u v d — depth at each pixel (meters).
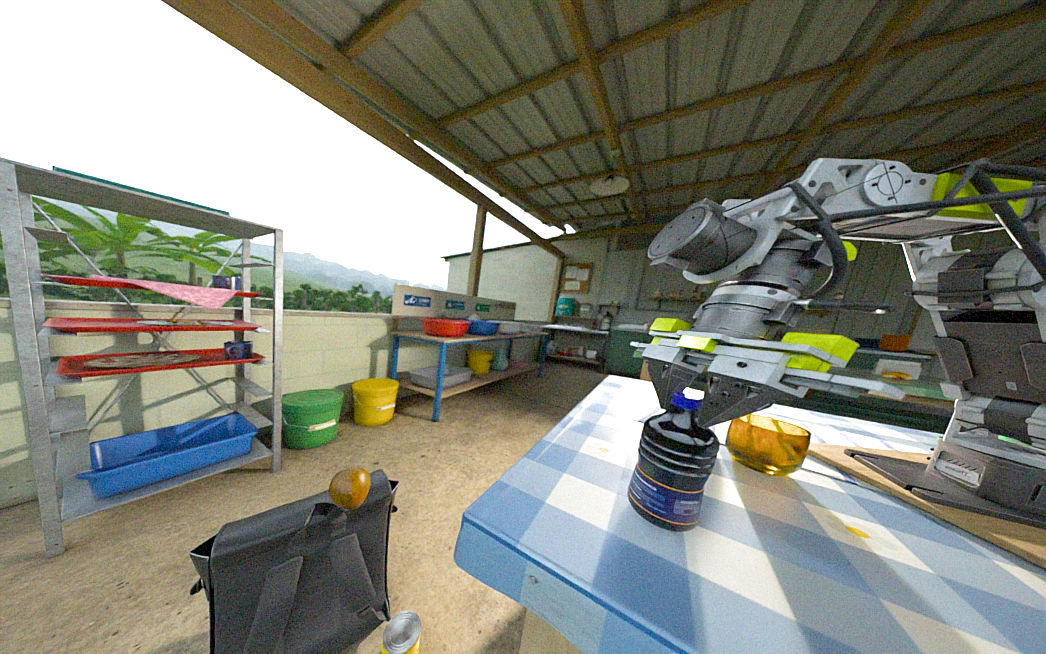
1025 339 0.255
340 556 0.523
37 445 0.652
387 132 1.612
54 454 0.870
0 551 0.704
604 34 1.245
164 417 1.079
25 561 0.684
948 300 0.267
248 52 1.106
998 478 0.294
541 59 1.389
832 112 1.508
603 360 3.988
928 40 1.191
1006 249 0.247
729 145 2.058
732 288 0.229
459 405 2.046
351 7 1.189
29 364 0.624
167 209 0.811
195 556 0.417
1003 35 1.173
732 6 1.072
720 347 0.218
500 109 1.797
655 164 2.322
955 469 0.329
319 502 0.529
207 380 1.164
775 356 0.180
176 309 1.049
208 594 0.431
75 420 0.735
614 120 1.756
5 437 0.815
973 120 1.685
